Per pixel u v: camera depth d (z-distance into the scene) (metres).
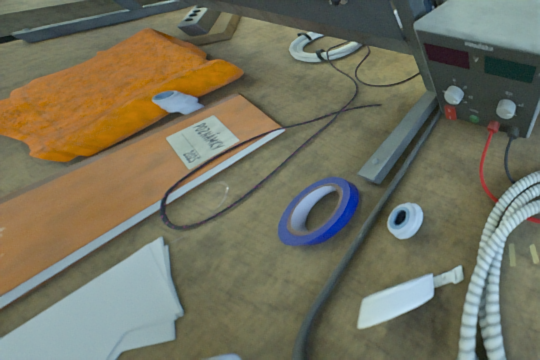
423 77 0.279
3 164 0.216
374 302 0.119
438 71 0.202
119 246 0.169
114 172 0.203
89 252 0.165
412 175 0.224
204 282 0.155
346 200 0.186
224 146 0.230
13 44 0.383
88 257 0.163
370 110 0.294
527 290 0.159
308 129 0.265
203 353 0.131
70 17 0.454
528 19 0.182
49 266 0.151
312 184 0.196
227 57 0.379
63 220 0.172
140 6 0.484
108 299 0.145
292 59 0.383
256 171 0.221
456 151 0.249
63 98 0.258
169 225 0.178
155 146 0.226
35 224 0.169
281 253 0.170
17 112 0.241
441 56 0.182
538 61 0.151
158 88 0.260
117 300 0.144
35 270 0.149
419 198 0.207
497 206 0.190
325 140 0.253
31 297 0.146
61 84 0.268
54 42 0.394
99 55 0.306
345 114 0.287
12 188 0.199
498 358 0.121
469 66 0.180
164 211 0.183
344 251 0.173
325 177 0.219
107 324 0.136
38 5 0.432
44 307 0.143
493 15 0.186
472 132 0.272
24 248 0.158
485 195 0.212
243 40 0.428
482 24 0.170
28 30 0.388
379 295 0.120
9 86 0.301
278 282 0.157
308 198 0.191
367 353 0.134
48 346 0.129
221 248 0.171
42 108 0.247
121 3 0.462
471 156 0.245
